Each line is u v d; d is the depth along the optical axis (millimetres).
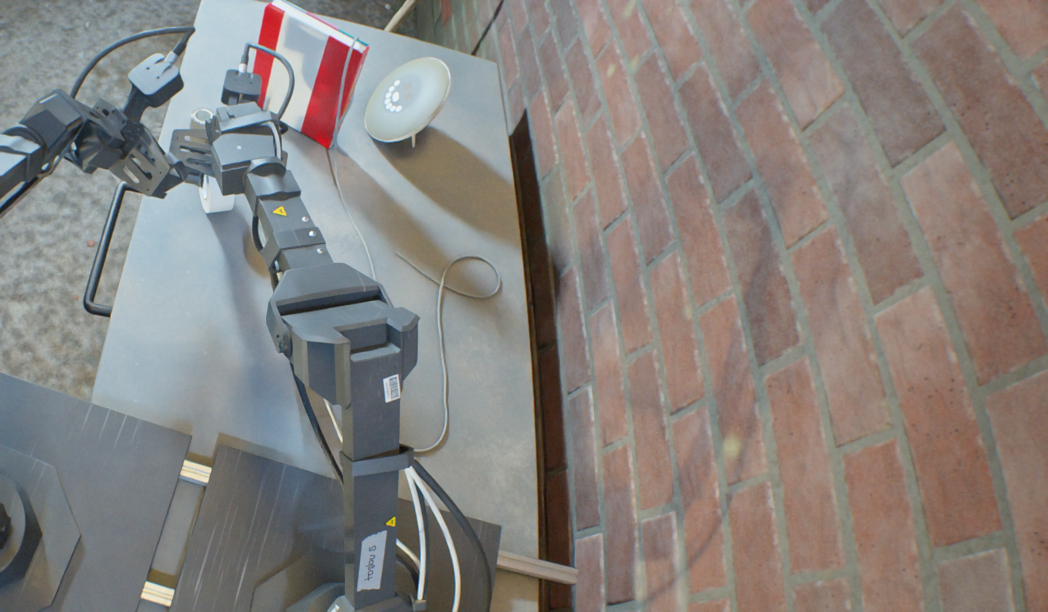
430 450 836
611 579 769
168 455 746
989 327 339
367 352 467
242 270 900
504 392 894
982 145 348
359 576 524
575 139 1058
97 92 1850
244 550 715
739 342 628
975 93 351
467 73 1186
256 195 592
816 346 518
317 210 968
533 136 1233
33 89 1815
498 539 773
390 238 971
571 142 1071
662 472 721
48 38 1918
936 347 386
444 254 978
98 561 681
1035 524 277
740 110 653
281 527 734
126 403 790
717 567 596
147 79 651
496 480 835
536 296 1129
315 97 948
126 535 698
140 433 750
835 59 510
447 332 919
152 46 1974
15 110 1770
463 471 832
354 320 491
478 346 919
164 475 735
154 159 711
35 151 506
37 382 1450
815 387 515
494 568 756
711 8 709
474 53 1631
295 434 813
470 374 896
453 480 824
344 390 462
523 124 1275
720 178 686
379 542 518
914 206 417
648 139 847
